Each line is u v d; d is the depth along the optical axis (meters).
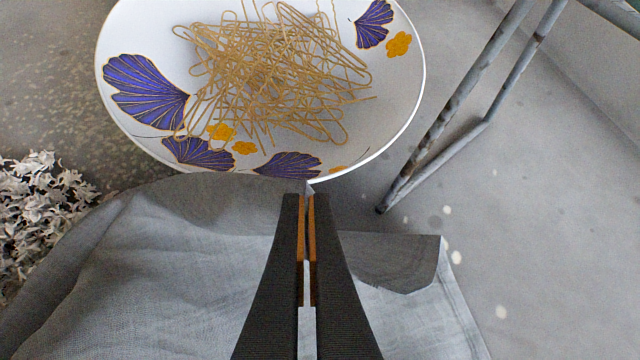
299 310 0.211
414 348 0.207
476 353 0.211
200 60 0.272
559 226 0.254
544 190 0.265
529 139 0.285
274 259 0.073
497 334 0.218
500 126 0.288
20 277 0.195
